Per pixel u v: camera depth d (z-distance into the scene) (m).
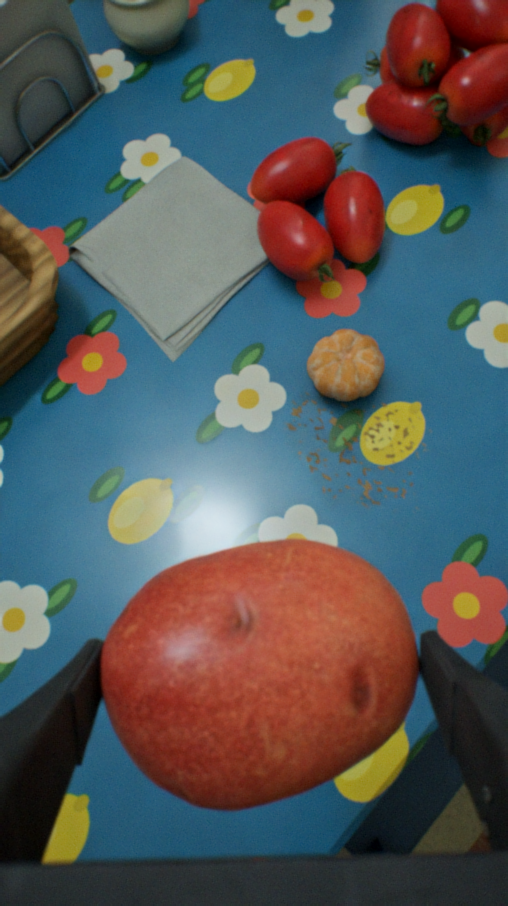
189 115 0.657
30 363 0.579
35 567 0.516
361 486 0.510
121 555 0.512
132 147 0.651
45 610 0.503
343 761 0.154
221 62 0.677
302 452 0.525
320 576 0.162
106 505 0.527
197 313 0.571
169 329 0.568
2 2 0.553
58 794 0.134
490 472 0.504
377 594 0.166
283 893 0.083
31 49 0.597
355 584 0.164
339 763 0.154
